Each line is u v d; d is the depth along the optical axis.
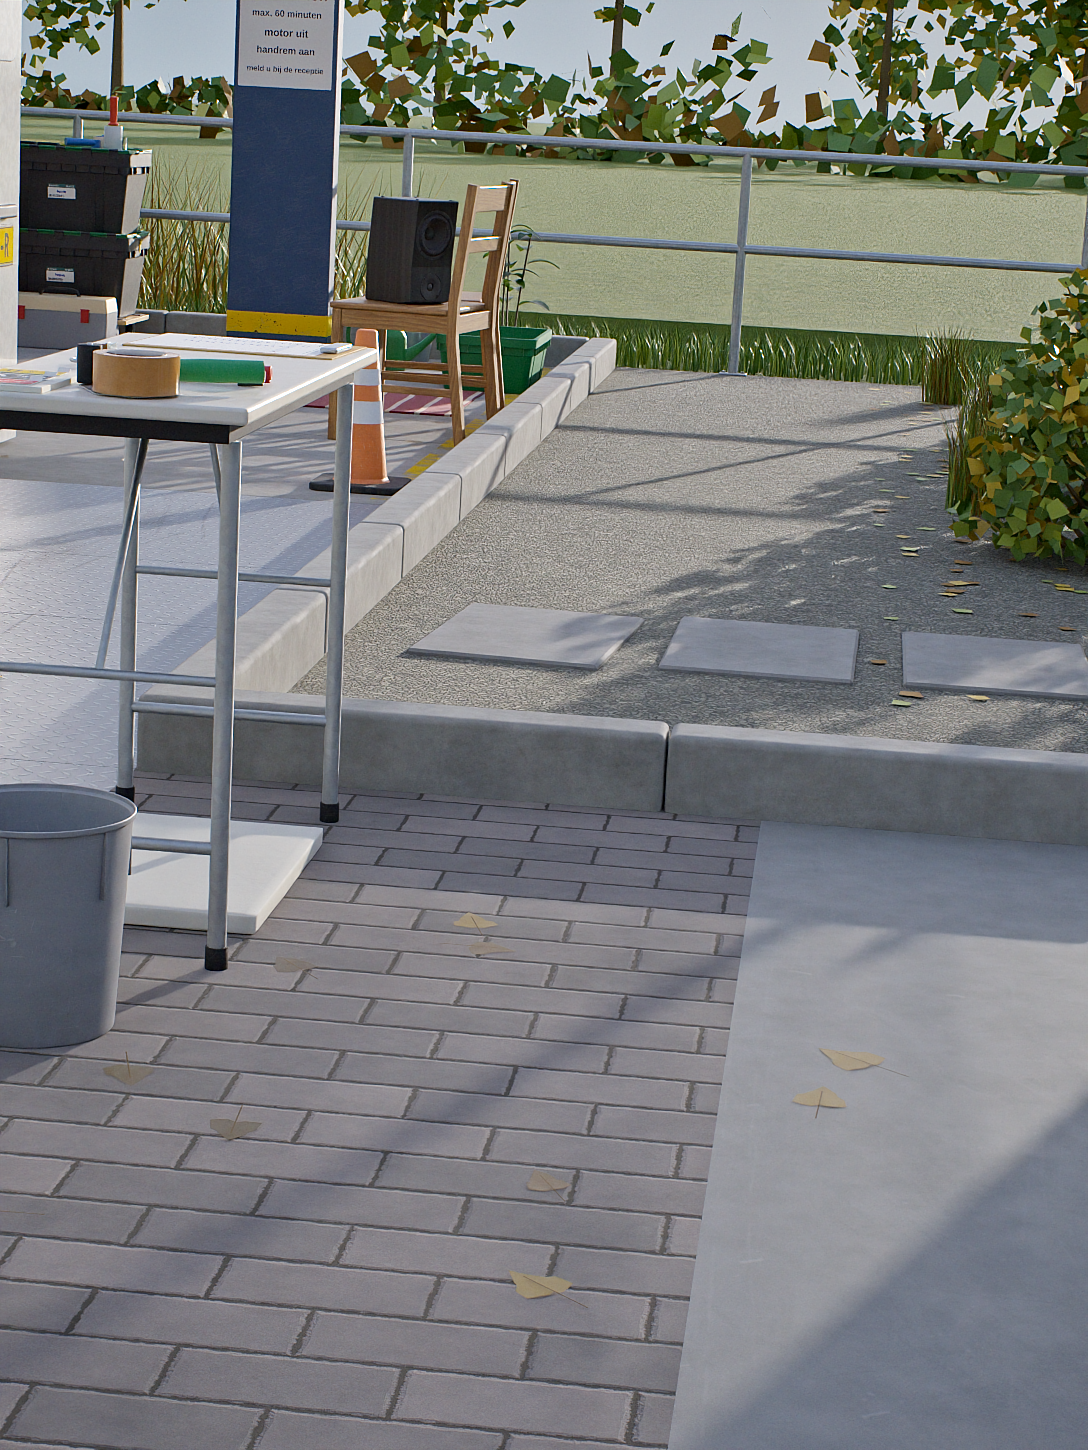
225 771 3.621
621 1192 3.002
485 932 3.913
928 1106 3.317
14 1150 3.025
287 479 8.351
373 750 4.670
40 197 12.068
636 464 9.159
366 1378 2.534
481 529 7.588
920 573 7.255
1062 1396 2.575
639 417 10.561
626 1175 3.051
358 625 6.120
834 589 6.934
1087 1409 2.552
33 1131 3.083
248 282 11.518
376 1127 3.151
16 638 5.773
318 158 11.382
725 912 4.076
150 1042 3.389
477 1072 3.348
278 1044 3.407
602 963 3.801
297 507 7.802
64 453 8.654
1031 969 3.882
